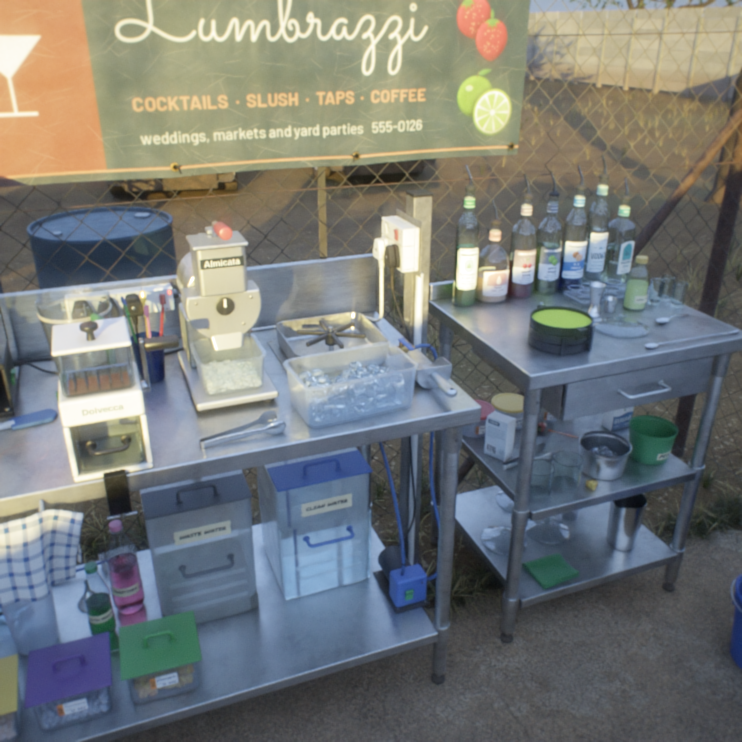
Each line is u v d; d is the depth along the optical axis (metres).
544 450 2.182
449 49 1.932
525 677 1.989
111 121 1.714
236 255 1.495
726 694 1.939
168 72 1.721
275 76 1.802
